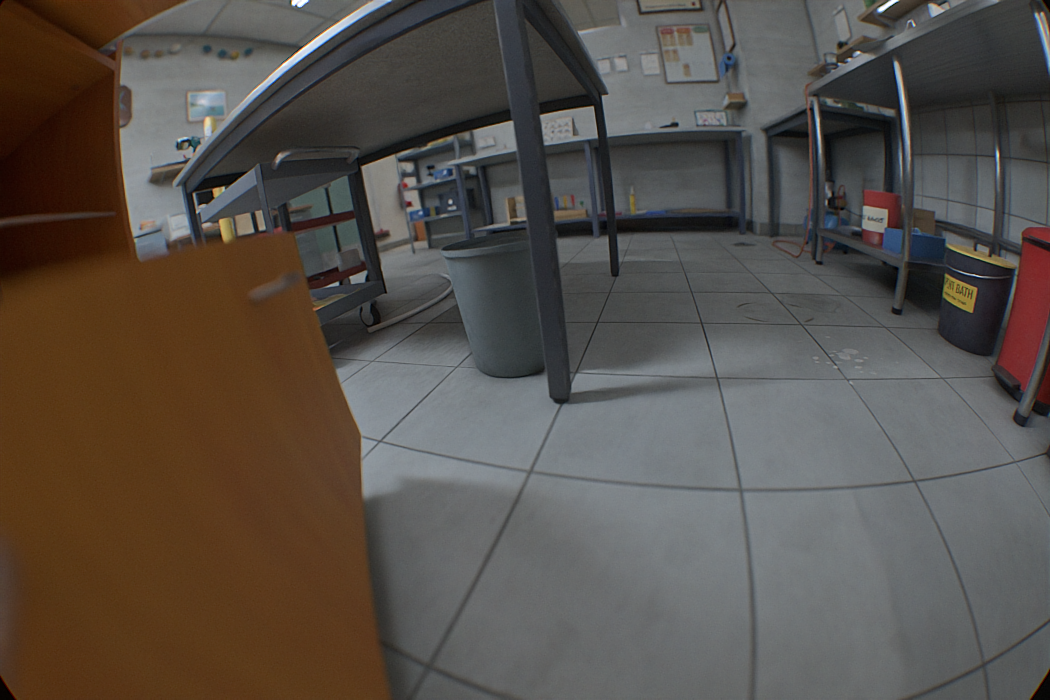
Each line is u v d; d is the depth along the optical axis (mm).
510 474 493
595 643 251
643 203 2905
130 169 1454
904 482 281
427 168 3229
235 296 184
